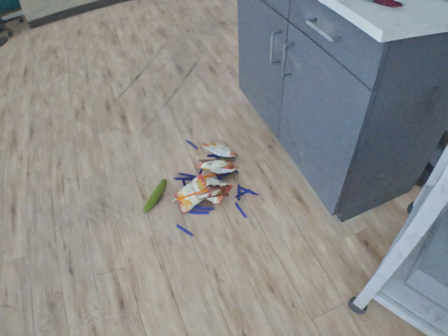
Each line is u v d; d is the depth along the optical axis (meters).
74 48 2.466
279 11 1.163
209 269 1.269
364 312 1.079
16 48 2.591
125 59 2.286
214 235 1.365
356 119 0.960
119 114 1.887
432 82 0.928
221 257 1.300
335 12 0.877
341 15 0.858
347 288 1.189
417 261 0.973
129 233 1.383
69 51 2.441
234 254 1.306
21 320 1.130
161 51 2.326
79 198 1.509
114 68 2.216
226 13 2.703
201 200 1.419
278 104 1.441
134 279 1.249
